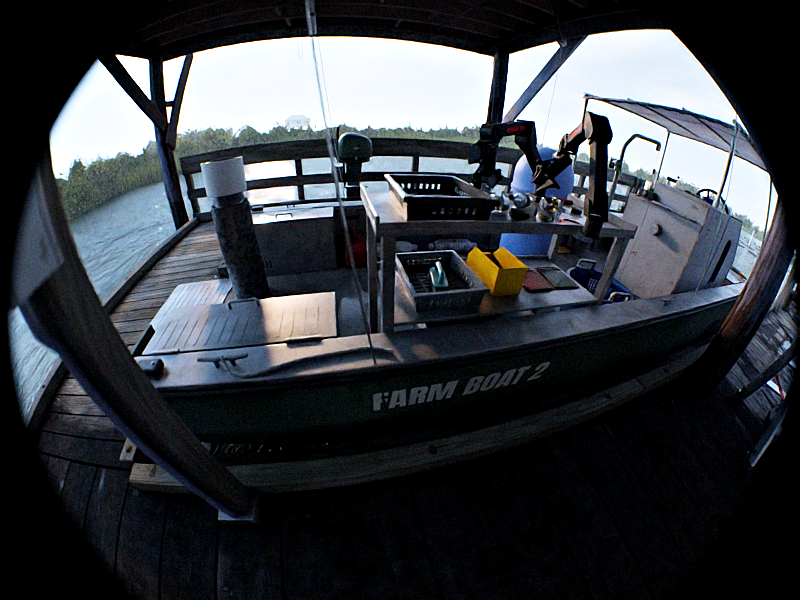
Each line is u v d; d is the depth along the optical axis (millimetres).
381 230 730
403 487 919
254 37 2339
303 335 907
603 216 797
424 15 2200
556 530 762
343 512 830
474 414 1340
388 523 810
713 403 1132
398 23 2363
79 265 270
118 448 837
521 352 920
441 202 757
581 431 1099
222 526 718
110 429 896
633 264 1764
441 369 861
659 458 930
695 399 1179
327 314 1006
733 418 1008
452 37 2667
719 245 1339
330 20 2286
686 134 2057
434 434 1199
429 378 958
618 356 1345
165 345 812
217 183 1241
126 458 746
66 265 241
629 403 1209
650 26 994
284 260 2081
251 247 1551
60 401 903
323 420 1029
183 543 627
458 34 2642
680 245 1350
